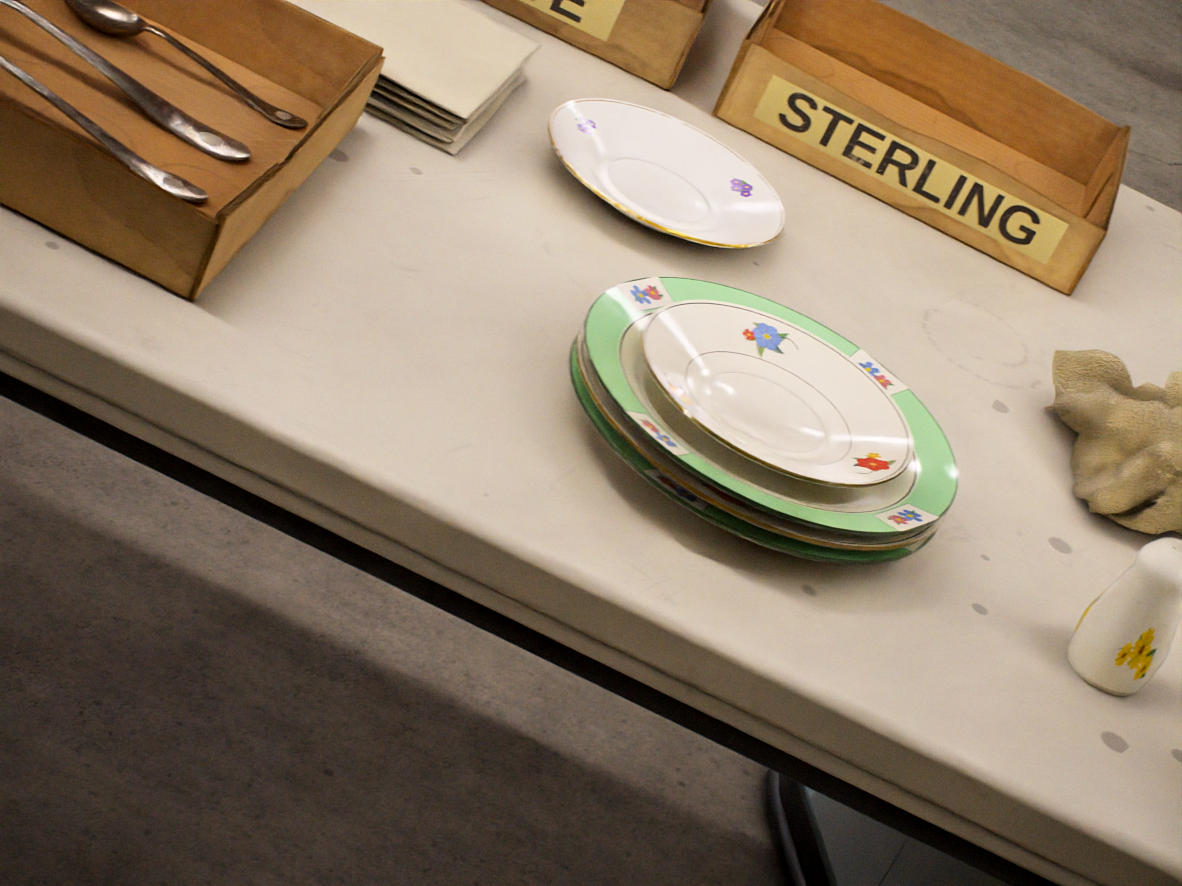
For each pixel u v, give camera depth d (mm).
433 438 1240
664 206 1524
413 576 1263
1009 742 1231
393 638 2382
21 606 2212
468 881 2163
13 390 1260
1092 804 1218
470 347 1321
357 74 1407
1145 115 4296
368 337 1289
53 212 1245
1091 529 1432
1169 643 1293
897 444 1327
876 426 1340
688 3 1793
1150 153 4165
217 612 2310
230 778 2146
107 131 1338
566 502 1243
